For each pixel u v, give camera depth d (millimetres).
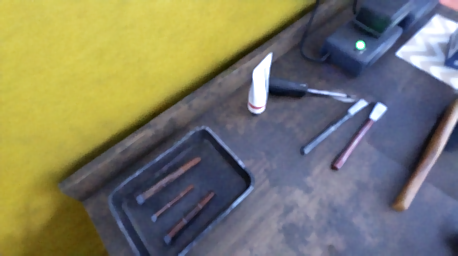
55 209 459
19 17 240
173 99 490
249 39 537
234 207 415
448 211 405
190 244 360
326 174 441
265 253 378
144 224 401
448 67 563
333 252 377
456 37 571
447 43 603
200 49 449
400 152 460
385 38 542
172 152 447
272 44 528
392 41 552
